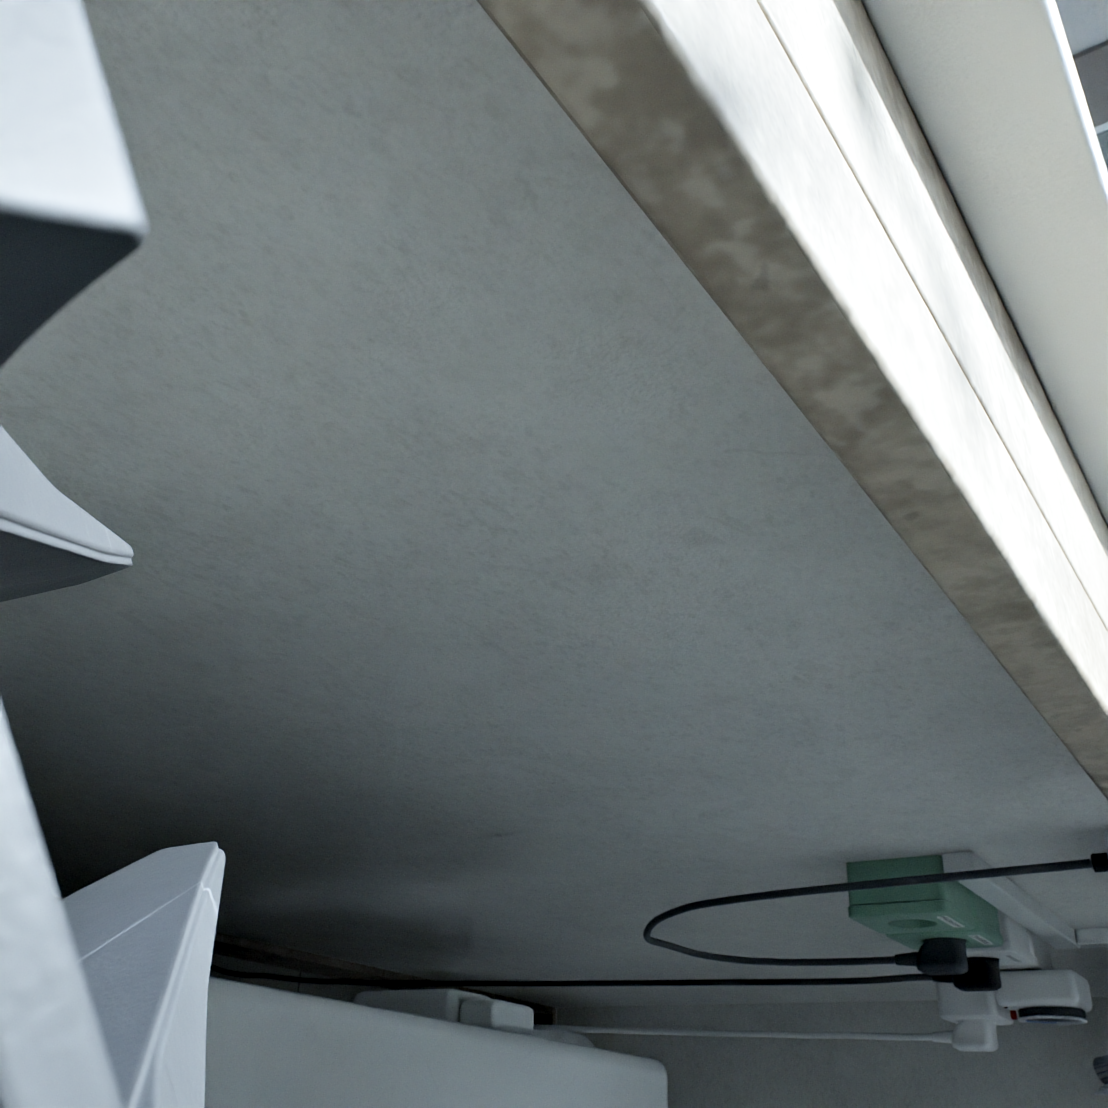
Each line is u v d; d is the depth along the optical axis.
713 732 0.684
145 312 0.359
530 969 1.639
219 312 0.357
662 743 0.707
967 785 0.751
